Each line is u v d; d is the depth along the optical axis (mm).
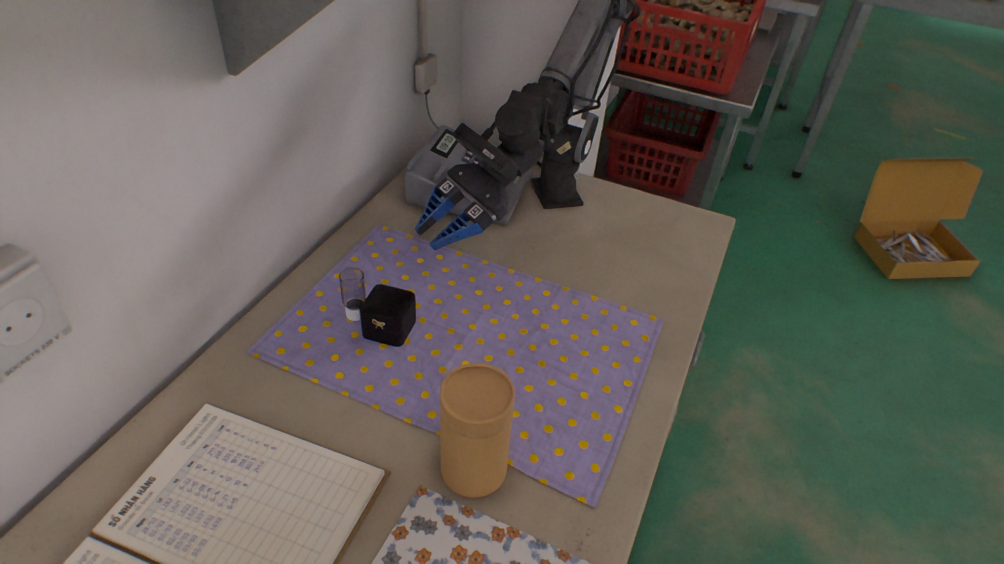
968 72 3849
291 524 764
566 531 792
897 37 4198
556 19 1335
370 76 1163
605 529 797
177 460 816
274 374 939
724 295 2267
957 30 4361
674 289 1129
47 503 777
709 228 1266
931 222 2558
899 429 1888
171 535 746
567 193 1275
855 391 1983
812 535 1628
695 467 1751
